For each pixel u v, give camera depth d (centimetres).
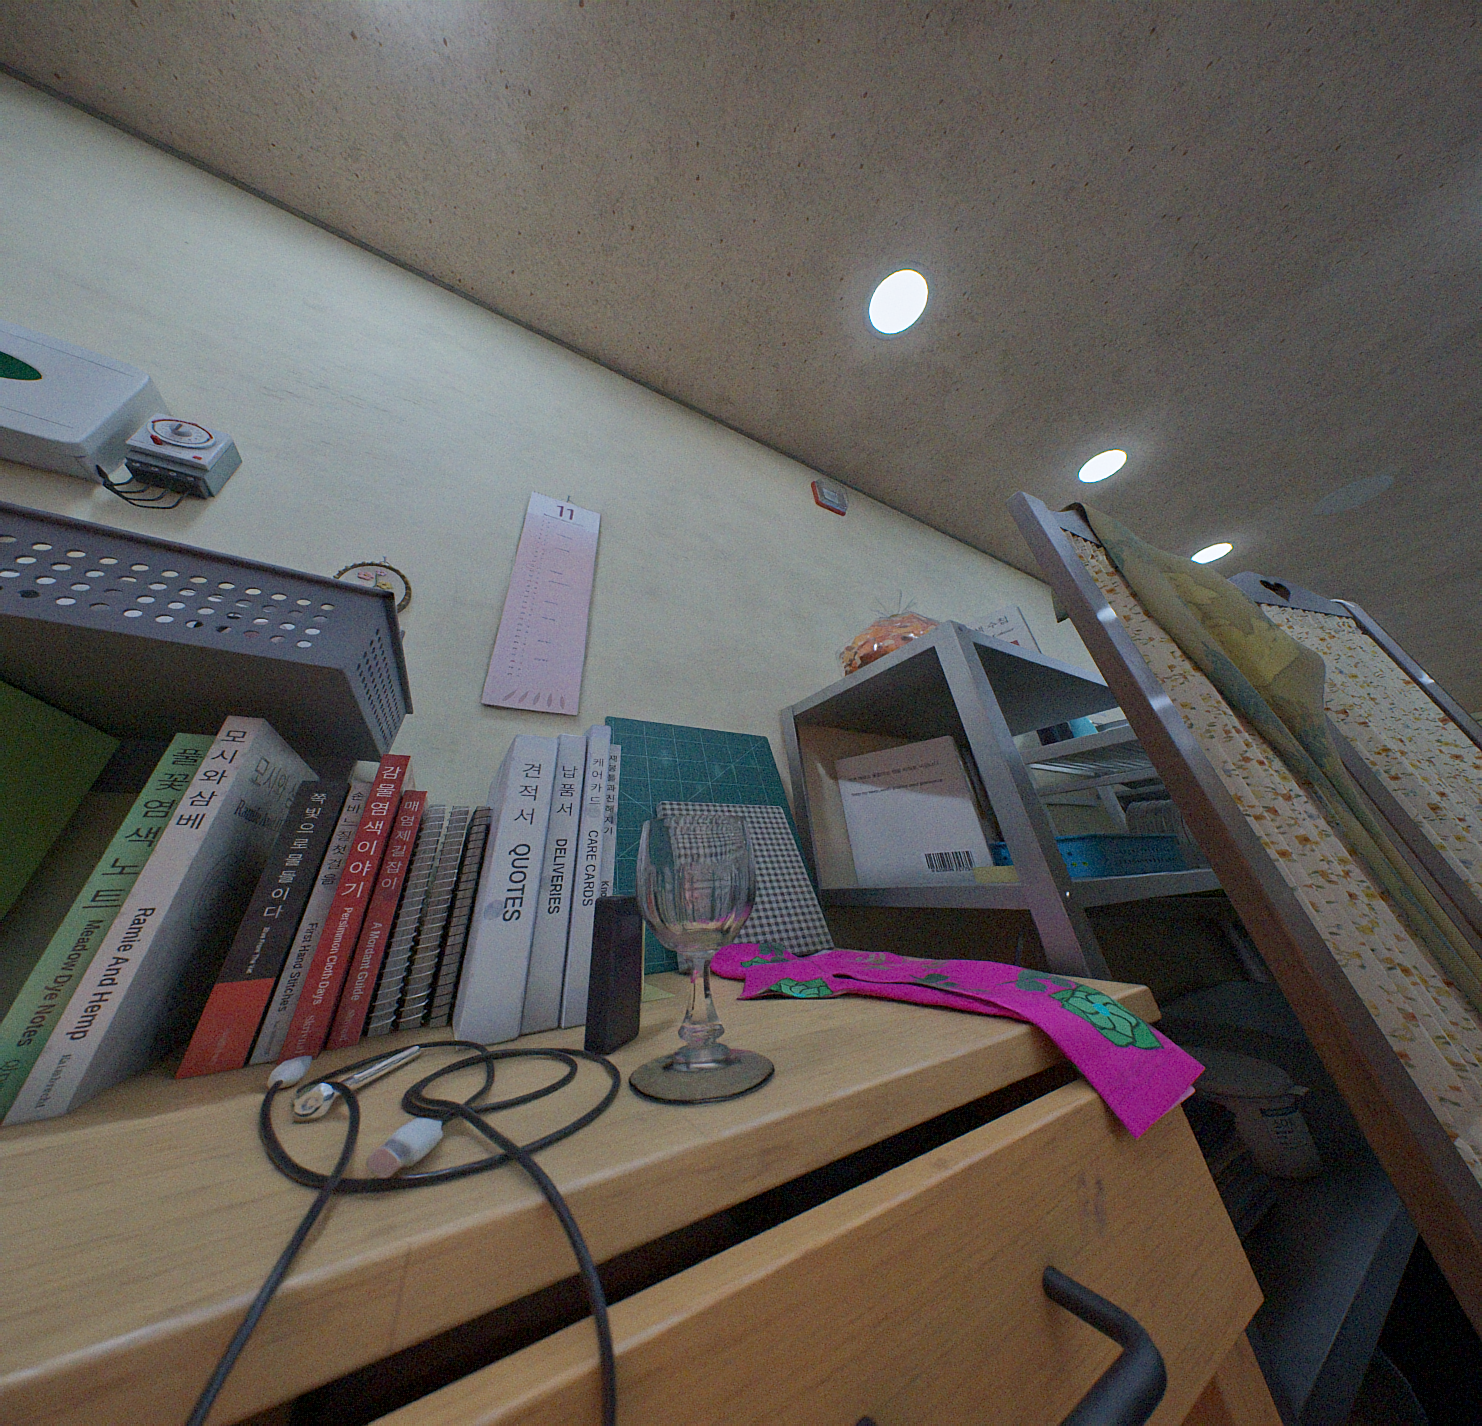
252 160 86.0
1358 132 89.4
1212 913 79.6
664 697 80.6
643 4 72.7
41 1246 13.3
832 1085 21.0
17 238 63.9
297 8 71.6
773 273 105.7
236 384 69.4
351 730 42.0
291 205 91.8
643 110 82.7
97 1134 19.9
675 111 82.9
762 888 59.9
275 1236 13.2
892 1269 16.0
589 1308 22.0
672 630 89.1
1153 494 175.0
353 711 37.7
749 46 76.9
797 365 124.9
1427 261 109.6
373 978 32.3
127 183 76.9
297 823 33.5
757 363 124.0
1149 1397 14.2
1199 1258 22.5
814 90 81.5
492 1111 20.2
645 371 124.5
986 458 156.1
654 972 50.2
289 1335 11.3
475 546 76.4
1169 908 84.4
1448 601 262.1
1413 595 254.1
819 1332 14.2
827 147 87.9
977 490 169.0
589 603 81.2
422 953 36.1
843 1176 27.1
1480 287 115.2
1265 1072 60.4
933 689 79.4
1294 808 42.8
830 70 79.5
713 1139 17.3
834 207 95.8
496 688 65.8
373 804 35.5
